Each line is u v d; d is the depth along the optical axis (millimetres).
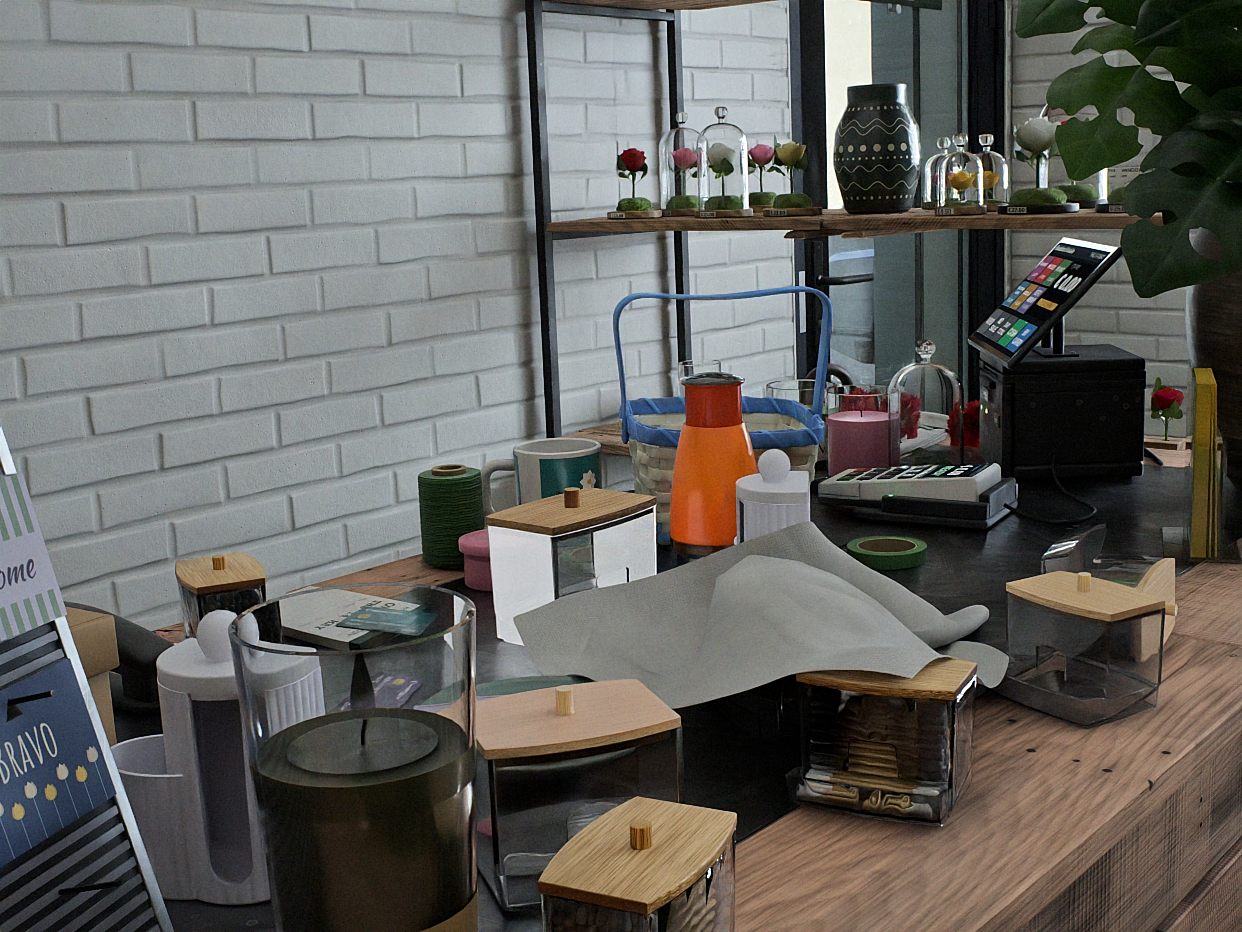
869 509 1464
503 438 2548
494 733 725
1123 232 1321
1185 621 1109
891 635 889
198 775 716
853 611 901
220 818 780
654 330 2826
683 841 618
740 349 3037
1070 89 1452
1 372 1860
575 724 732
